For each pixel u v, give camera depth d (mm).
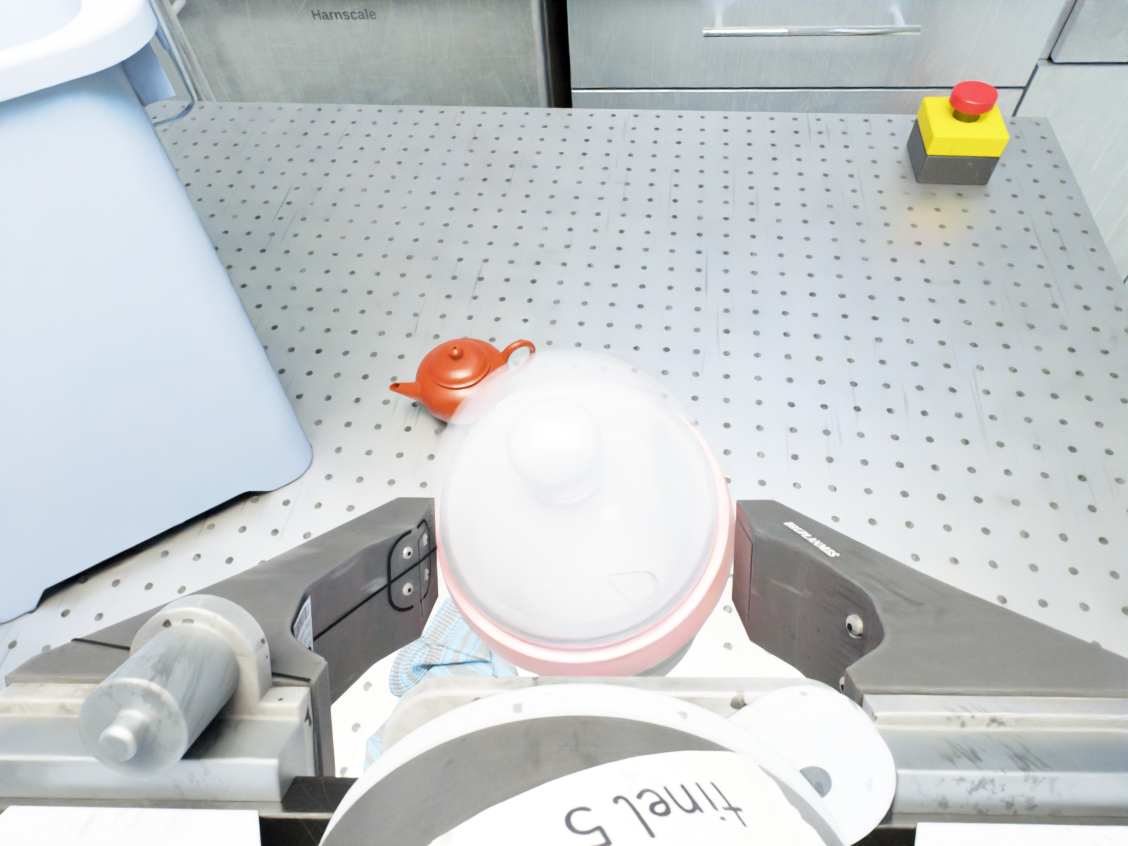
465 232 727
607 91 1023
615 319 646
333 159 814
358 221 747
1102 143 1019
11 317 359
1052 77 952
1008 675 97
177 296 398
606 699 66
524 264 695
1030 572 488
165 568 525
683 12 928
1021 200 709
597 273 682
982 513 515
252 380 472
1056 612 471
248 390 474
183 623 90
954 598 119
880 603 118
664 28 946
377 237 730
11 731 90
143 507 497
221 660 88
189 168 819
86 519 478
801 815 61
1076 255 661
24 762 85
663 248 697
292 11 976
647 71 995
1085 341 602
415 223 740
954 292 642
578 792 54
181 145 847
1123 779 82
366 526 153
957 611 115
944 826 81
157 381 431
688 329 634
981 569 491
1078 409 563
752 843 52
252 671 91
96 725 79
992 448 546
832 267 669
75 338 384
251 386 474
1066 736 89
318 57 1025
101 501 473
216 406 468
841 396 582
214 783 85
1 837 80
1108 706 91
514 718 64
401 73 1033
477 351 562
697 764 59
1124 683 95
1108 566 488
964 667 99
